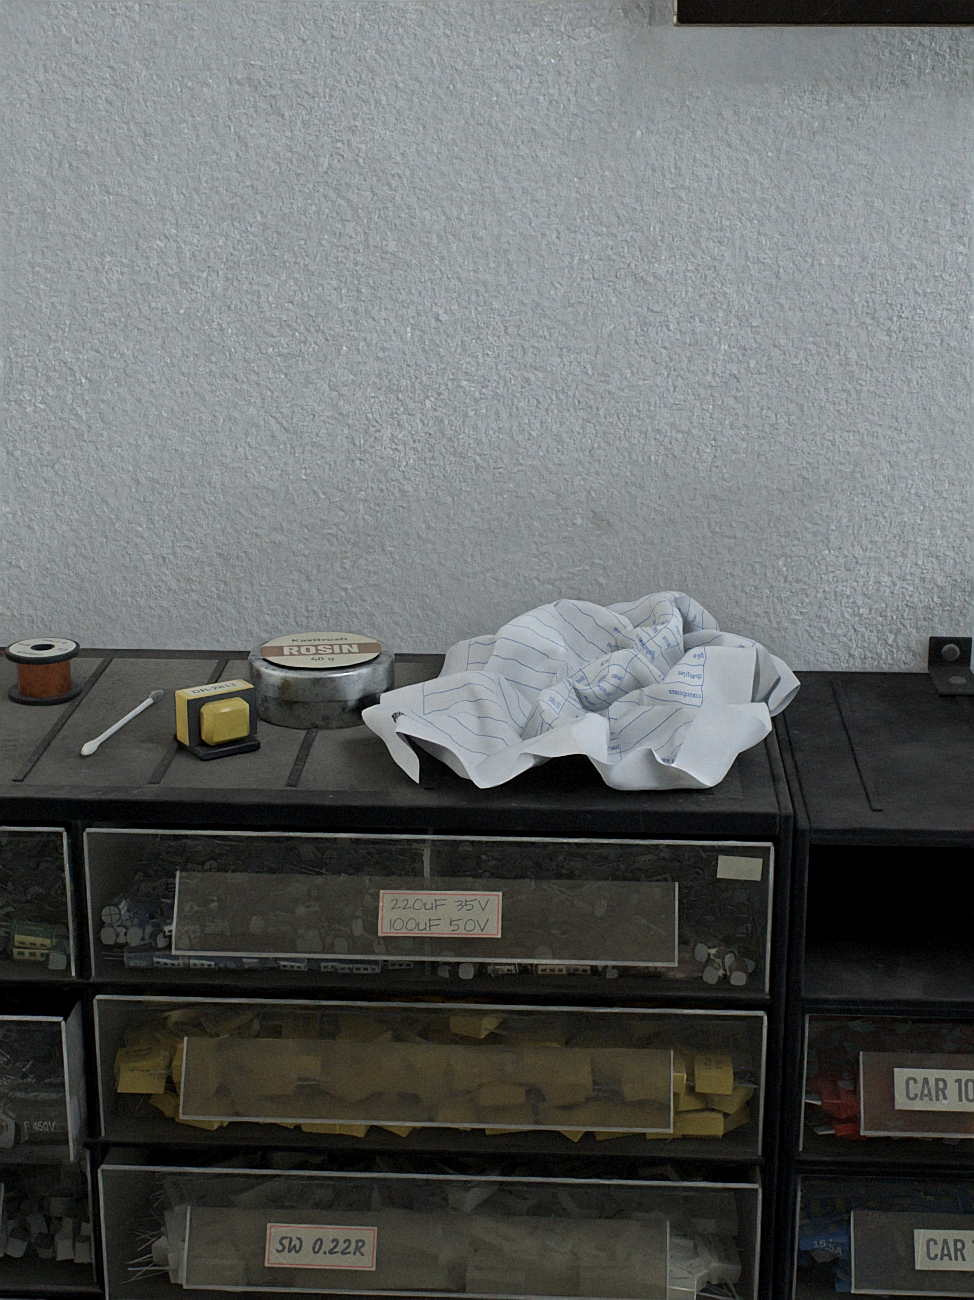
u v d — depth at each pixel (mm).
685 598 846
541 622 842
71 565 924
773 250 868
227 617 927
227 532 916
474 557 913
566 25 847
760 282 872
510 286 878
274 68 858
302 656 838
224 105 863
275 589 922
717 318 877
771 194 861
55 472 912
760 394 885
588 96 854
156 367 896
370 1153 794
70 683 868
